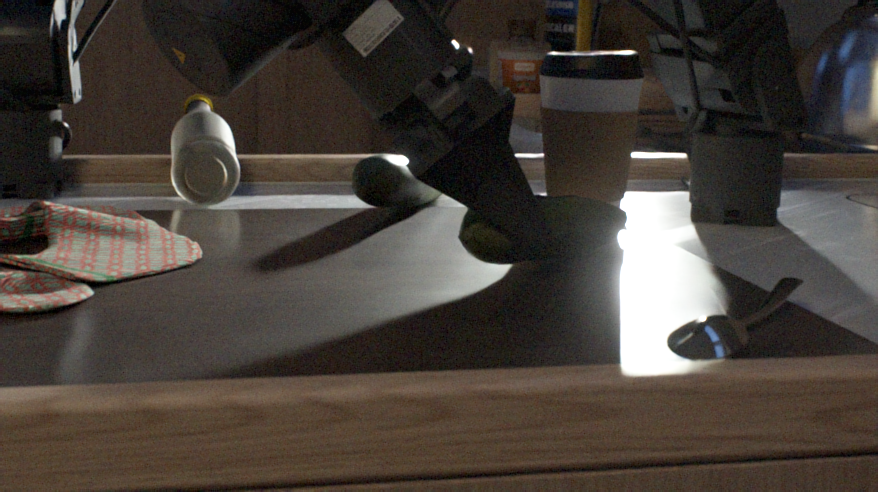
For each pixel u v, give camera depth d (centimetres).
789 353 60.0
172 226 85.7
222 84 68.4
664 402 50.2
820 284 76.0
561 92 87.3
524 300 68.5
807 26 224.3
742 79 89.1
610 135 87.4
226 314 64.1
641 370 50.7
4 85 94.6
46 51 92.9
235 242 81.2
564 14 192.5
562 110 87.4
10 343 58.1
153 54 239.7
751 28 89.9
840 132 142.9
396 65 70.6
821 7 219.8
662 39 91.8
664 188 110.1
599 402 49.6
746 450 51.3
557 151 88.4
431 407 48.2
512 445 49.1
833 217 98.4
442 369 56.1
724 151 93.2
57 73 95.5
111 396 46.0
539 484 49.6
